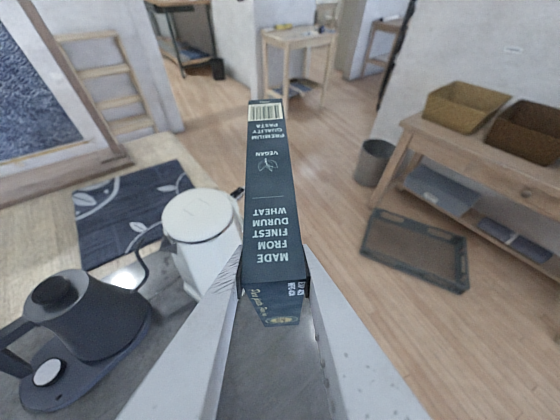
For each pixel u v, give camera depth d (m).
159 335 0.450
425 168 1.651
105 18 1.677
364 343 0.080
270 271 0.121
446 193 1.474
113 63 1.849
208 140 2.410
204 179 0.772
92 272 0.538
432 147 1.238
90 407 0.377
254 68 2.633
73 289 0.330
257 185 0.158
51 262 0.553
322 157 2.249
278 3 2.336
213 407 0.073
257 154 0.178
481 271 1.447
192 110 2.871
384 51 3.801
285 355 0.432
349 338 0.082
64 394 0.369
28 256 0.563
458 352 1.142
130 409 0.061
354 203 1.828
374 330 1.199
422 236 1.612
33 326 0.317
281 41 2.181
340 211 1.766
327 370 0.082
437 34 1.379
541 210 1.001
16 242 0.589
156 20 5.295
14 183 0.708
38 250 0.574
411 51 1.521
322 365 0.086
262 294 0.134
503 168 1.009
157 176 0.767
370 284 1.370
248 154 0.179
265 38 2.382
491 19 1.185
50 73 1.676
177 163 0.804
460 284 1.349
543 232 1.397
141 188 0.727
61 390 0.373
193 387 0.066
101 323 0.360
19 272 0.534
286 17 2.471
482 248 1.565
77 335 0.344
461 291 1.317
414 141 1.300
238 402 0.385
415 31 1.457
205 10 3.430
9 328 0.301
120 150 0.808
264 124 0.202
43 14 1.504
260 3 2.235
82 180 0.741
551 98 1.144
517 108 1.195
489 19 1.190
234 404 0.383
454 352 1.141
